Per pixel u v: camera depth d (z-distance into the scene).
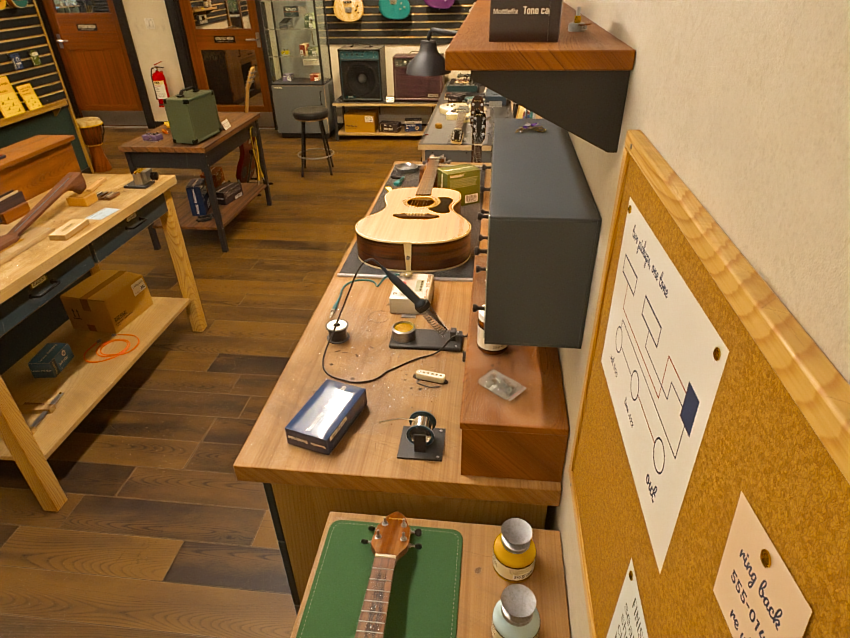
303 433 1.110
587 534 0.732
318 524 1.205
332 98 6.631
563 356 1.111
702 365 0.373
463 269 1.773
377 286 1.679
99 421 2.564
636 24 0.646
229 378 2.815
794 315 0.288
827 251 0.262
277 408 1.242
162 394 2.718
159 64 6.781
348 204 4.819
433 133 3.657
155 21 6.523
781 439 0.272
